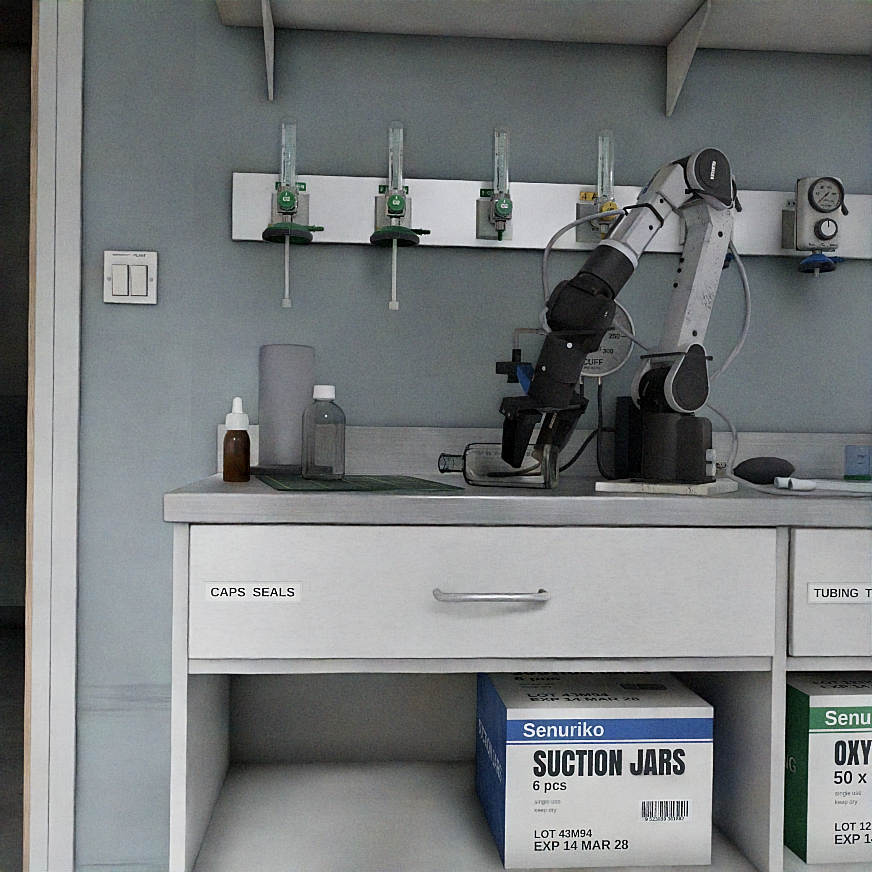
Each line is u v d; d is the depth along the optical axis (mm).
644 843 1338
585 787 1331
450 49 1758
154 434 1724
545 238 1757
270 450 1585
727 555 1279
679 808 1341
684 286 1387
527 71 1770
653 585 1272
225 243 1730
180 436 1728
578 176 1779
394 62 1751
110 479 1719
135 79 1715
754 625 1283
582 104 1778
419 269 1758
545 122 1773
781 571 1298
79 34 1695
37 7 1823
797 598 1287
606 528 1267
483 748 1533
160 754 1731
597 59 1779
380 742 1743
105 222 1714
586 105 1779
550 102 1773
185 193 1724
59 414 1699
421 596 1248
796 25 1687
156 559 1727
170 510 1214
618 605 1268
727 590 1280
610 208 1652
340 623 1240
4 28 4618
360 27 1722
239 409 1451
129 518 1722
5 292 4820
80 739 1720
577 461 1770
